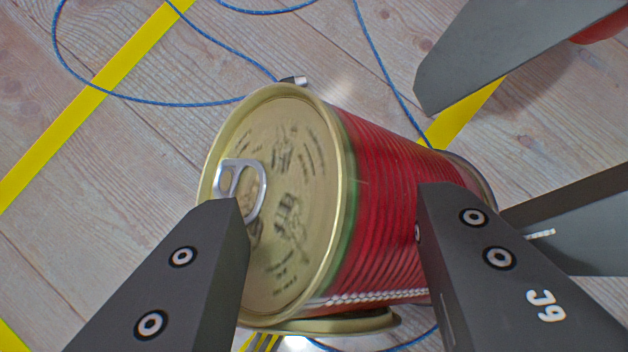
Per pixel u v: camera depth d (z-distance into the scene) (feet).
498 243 0.308
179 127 1.122
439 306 0.324
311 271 0.353
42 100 1.156
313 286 0.330
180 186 1.098
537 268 0.284
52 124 1.143
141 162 1.113
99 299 1.064
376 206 0.366
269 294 0.393
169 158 1.111
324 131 0.376
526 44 0.307
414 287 0.480
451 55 0.338
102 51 1.168
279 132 0.437
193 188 1.095
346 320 0.449
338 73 1.122
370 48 1.128
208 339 0.289
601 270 0.320
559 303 0.258
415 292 0.495
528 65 1.099
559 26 0.292
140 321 0.280
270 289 0.395
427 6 1.138
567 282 0.271
